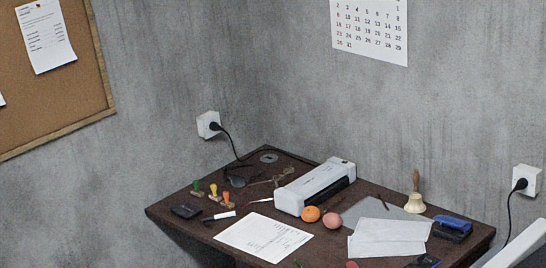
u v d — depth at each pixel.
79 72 2.701
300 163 3.351
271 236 2.912
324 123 3.218
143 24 2.848
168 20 2.923
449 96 2.752
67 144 2.778
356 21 2.853
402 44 2.769
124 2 2.759
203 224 3.002
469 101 2.707
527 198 2.742
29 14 2.498
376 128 3.046
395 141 3.014
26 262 2.813
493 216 2.877
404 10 2.696
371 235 2.862
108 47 2.771
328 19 2.942
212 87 3.193
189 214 3.036
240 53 3.245
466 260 2.816
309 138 3.319
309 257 2.793
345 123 3.141
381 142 3.063
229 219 3.021
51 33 2.576
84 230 2.955
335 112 3.148
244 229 2.959
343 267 2.735
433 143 2.898
